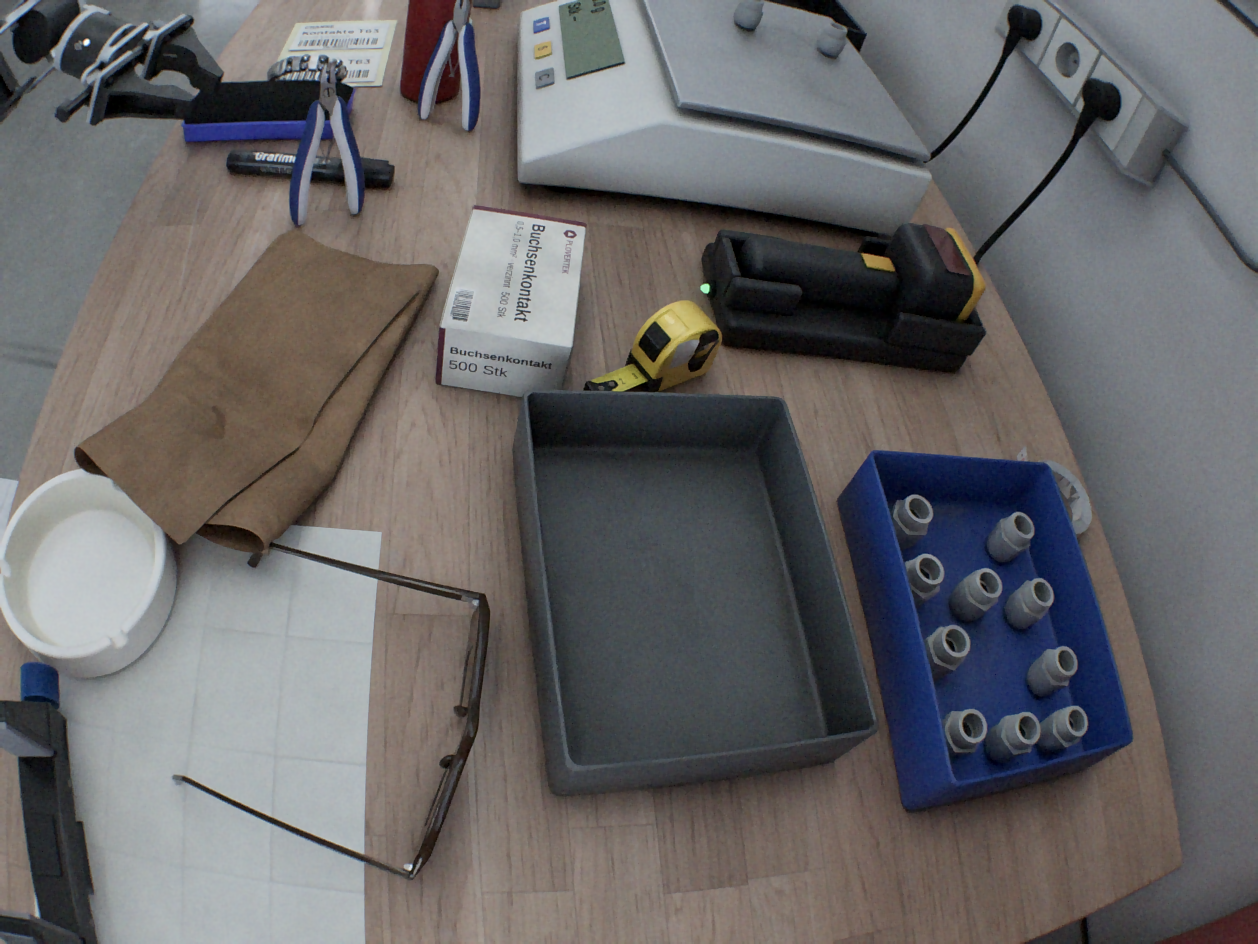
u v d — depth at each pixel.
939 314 0.555
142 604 0.343
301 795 0.343
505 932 0.327
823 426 0.534
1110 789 0.419
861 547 0.466
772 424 0.482
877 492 0.450
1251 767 0.415
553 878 0.347
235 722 0.354
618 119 0.573
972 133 0.827
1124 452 0.618
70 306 1.546
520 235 0.506
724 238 0.553
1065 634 0.463
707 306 0.576
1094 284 0.650
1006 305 0.794
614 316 0.552
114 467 0.359
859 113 0.611
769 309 0.548
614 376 0.509
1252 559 0.453
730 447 0.502
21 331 1.479
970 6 0.783
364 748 0.363
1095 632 0.434
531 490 0.404
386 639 0.397
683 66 0.590
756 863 0.367
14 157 1.819
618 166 0.590
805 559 0.442
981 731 0.392
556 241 0.509
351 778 0.353
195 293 0.495
